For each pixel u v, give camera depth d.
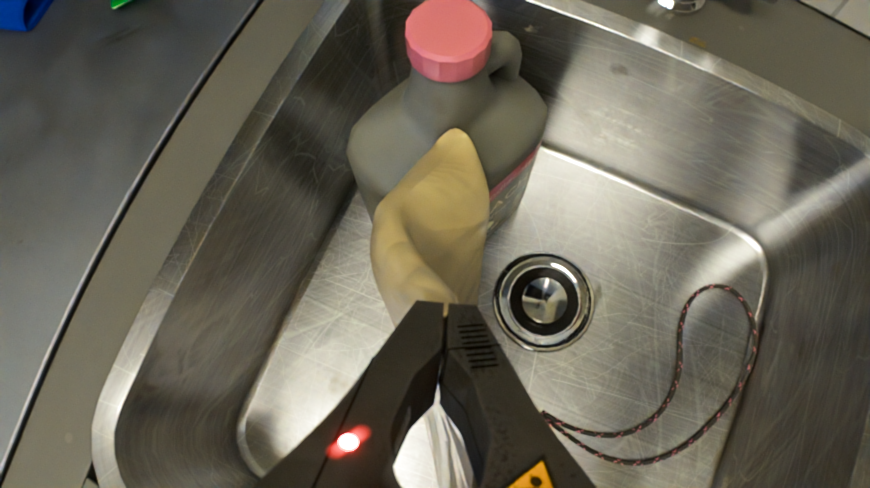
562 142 0.508
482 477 0.136
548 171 0.517
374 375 0.145
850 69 0.354
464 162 0.311
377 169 0.349
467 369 0.150
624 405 0.451
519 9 0.383
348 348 0.473
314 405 0.459
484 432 0.138
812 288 0.400
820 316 0.373
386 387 0.142
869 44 0.362
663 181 0.489
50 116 0.360
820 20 0.369
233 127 0.348
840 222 0.379
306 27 0.368
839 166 0.356
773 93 0.345
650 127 0.433
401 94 0.340
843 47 0.361
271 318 0.456
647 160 0.473
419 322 0.164
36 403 0.296
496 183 0.371
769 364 0.422
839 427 0.299
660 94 0.394
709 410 0.446
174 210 0.332
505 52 0.319
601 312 0.476
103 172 0.343
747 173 0.422
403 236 0.240
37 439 0.289
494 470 0.124
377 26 0.424
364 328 0.478
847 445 0.284
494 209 0.424
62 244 0.328
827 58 0.357
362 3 0.391
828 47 0.360
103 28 0.383
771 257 0.476
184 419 0.369
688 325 0.469
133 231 0.329
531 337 0.470
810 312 0.390
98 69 0.370
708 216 0.497
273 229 0.404
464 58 0.263
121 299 0.316
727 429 0.438
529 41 0.408
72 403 0.296
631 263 0.488
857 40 0.363
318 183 0.447
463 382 0.152
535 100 0.359
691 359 0.460
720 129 0.394
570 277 0.486
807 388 0.354
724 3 0.372
